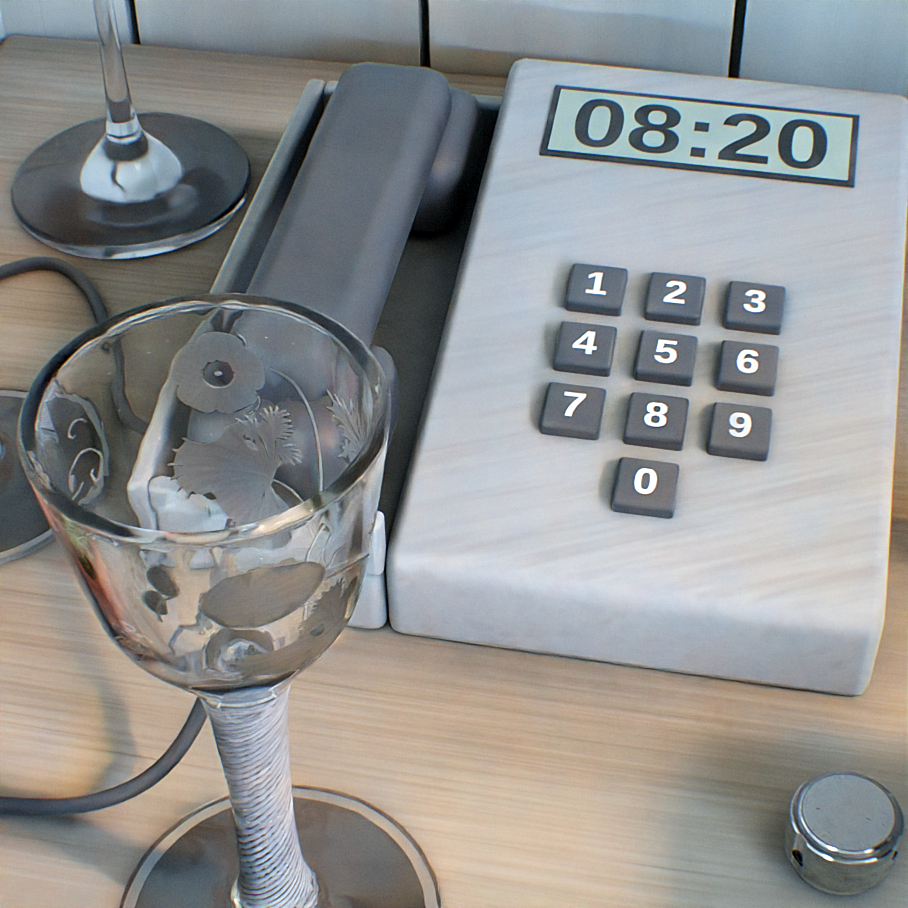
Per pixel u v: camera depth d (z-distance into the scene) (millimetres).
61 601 468
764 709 439
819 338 471
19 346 541
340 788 424
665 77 535
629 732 434
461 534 439
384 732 436
